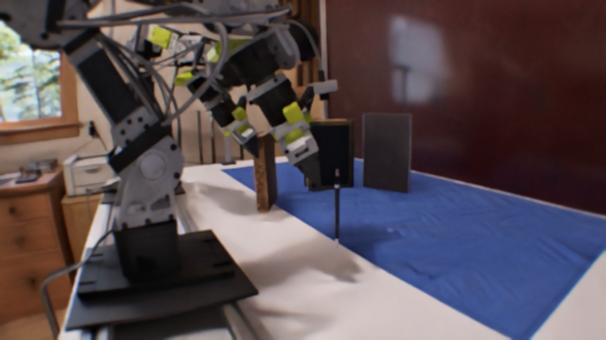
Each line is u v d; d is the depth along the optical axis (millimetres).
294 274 466
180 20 262
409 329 323
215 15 306
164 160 358
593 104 571
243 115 633
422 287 406
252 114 2450
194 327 335
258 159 728
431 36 992
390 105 1224
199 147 2186
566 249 444
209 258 419
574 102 607
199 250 443
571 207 638
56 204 1422
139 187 347
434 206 746
